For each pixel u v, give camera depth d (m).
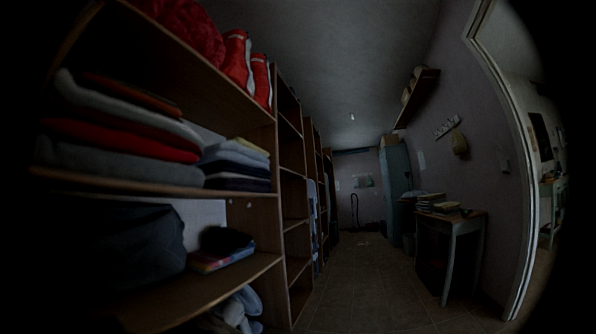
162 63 0.396
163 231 0.519
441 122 1.230
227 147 0.635
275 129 1.095
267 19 0.887
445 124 1.144
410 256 1.819
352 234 3.934
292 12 0.839
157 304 0.279
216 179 0.626
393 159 2.560
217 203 1.100
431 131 1.504
